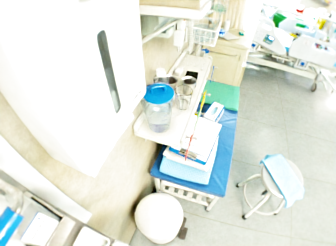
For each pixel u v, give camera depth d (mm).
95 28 225
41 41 154
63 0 160
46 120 201
